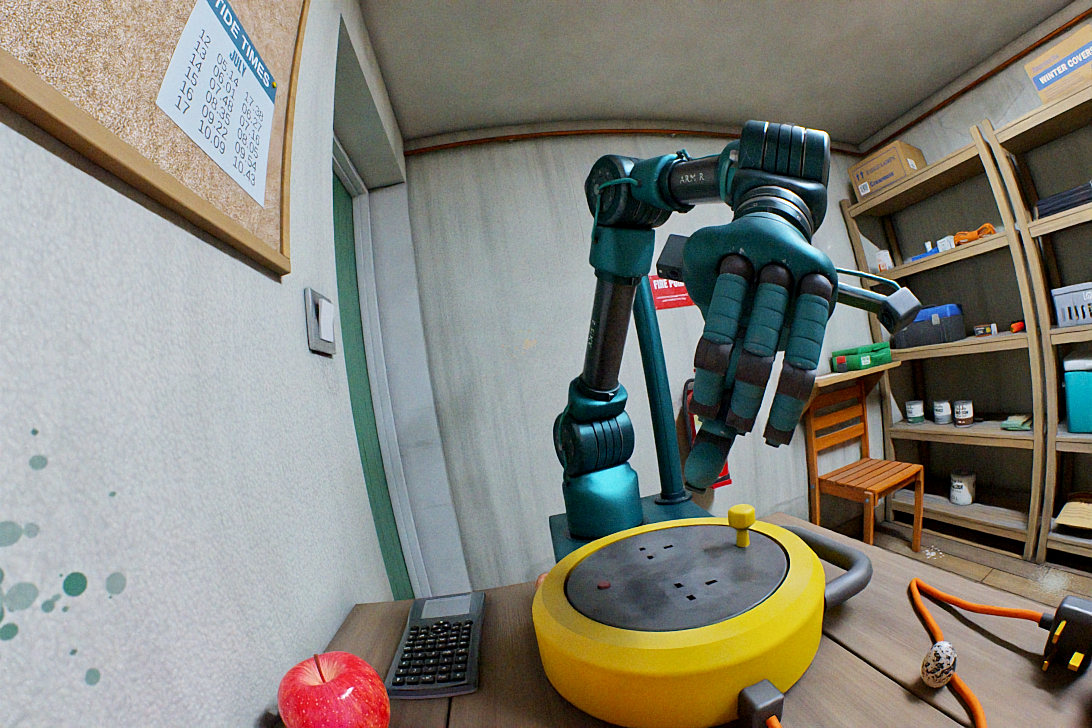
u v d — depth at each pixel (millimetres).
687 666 193
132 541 163
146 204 199
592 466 757
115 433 168
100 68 112
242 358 339
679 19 1048
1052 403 743
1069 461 778
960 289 1427
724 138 1766
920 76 1065
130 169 164
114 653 118
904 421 1766
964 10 547
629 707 205
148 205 201
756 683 187
